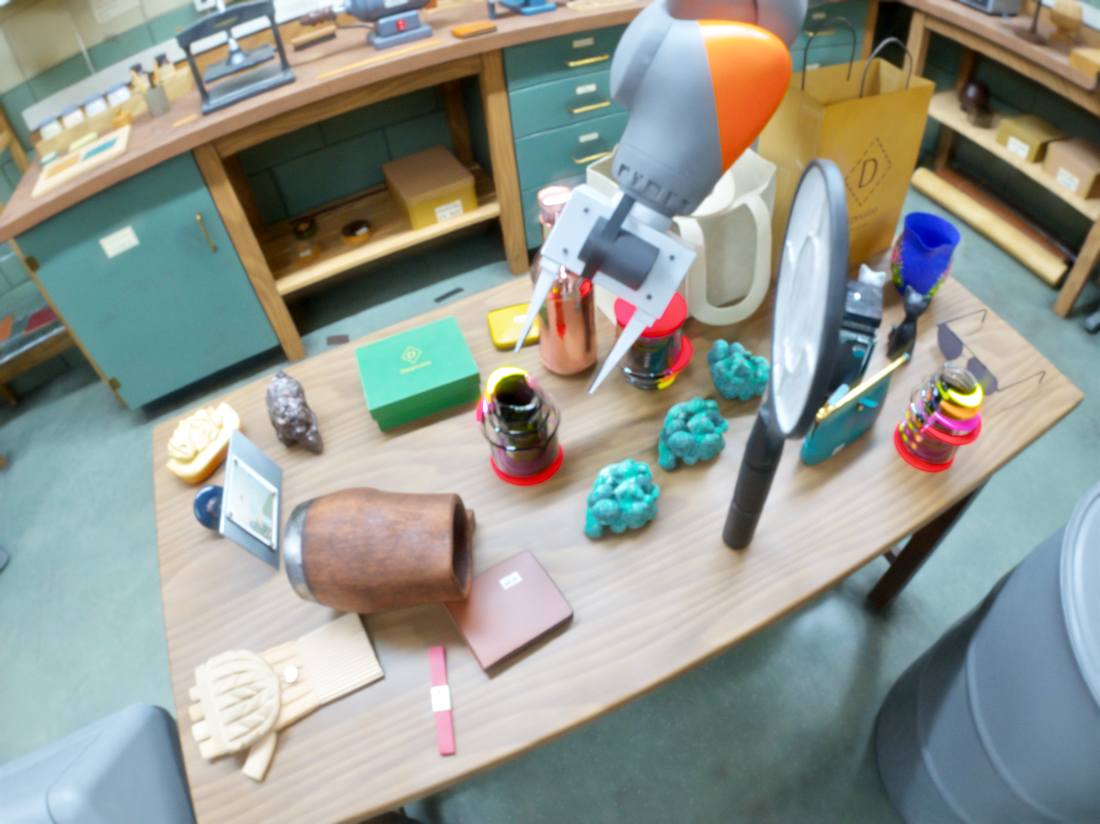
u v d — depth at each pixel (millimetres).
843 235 332
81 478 1844
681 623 632
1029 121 1889
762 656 1326
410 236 2038
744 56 488
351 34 1742
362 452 814
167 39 1615
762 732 1219
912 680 1059
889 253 987
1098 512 666
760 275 819
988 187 2341
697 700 1283
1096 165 1639
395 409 807
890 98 741
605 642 628
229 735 555
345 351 941
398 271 2340
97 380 2159
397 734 583
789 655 1319
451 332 868
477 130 2158
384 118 2175
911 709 1001
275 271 2007
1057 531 753
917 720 956
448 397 831
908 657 1270
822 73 798
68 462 1898
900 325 796
